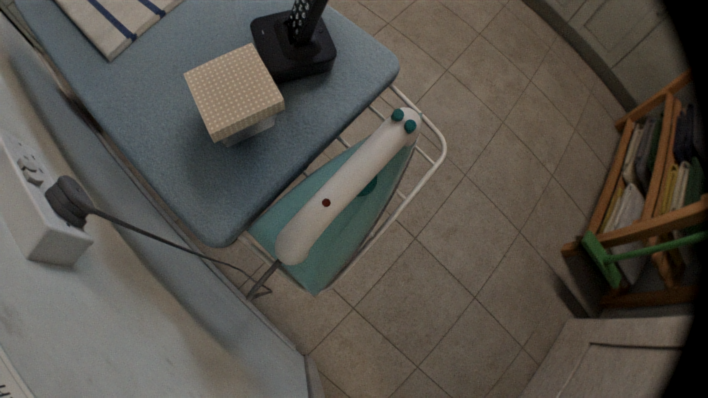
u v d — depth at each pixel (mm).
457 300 1290
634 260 1046
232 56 437
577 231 1338
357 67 522
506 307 1277
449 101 1471
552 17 1547
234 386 461
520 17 1599
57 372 189
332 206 348
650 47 1032
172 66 526
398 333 1268
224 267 1328
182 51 532
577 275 1294
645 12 936
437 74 1501
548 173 1399
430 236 1346
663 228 710
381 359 1248
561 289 1283
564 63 1539
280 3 551
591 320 1074
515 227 1351
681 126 887
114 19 545
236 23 542
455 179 1395
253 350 742
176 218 1369
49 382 173
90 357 241
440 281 1308
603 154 1422
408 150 456
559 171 1401
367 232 457
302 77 512
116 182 994
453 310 1282
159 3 548
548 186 1386
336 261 418
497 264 1317
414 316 1281
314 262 405
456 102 1470
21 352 170
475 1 1611
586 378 890
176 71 523
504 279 1303
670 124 931
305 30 449
